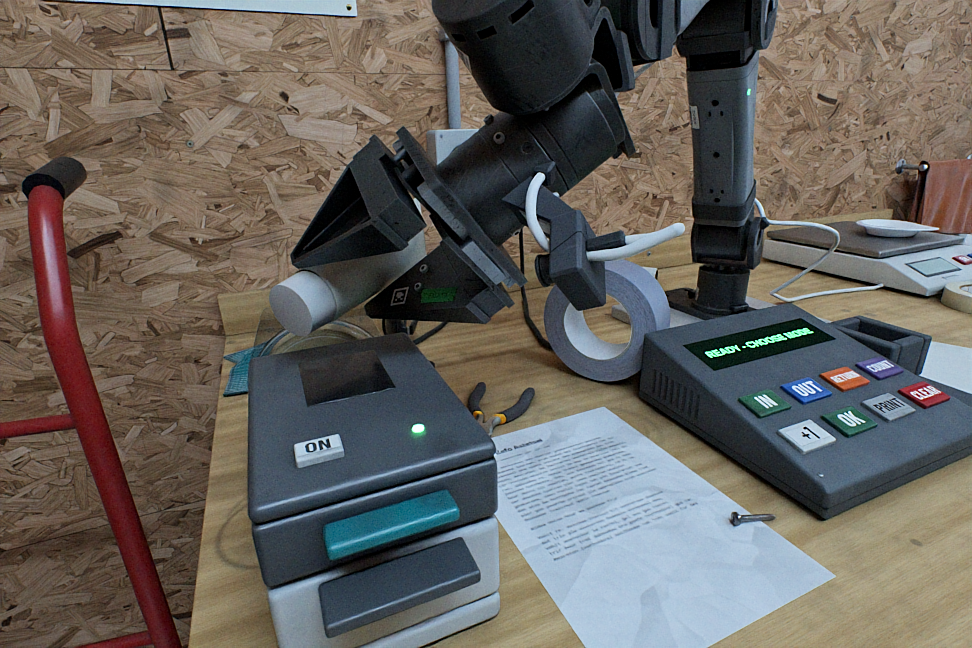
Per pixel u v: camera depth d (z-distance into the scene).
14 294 0.644
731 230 0.637
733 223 0.618
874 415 0.423
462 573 0.239
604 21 0.273
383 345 0.376
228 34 0.649
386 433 0.265
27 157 0.608
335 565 0.238
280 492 0.223
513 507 0.387
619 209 0.971
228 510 0.393
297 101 0.702
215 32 0.643
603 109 0.277
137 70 0.624
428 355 0.657
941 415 0.429
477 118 0.809
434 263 0.361
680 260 1.043
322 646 0.249
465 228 0.289
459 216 0.275
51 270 0.453
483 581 0.280
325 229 0.313
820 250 0.948
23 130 0.600
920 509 0.373
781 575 0.322
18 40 0.574
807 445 0.383
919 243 0.904
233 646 0.287
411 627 0.272
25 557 0.743
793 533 0.355
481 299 0.329
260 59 0.671
